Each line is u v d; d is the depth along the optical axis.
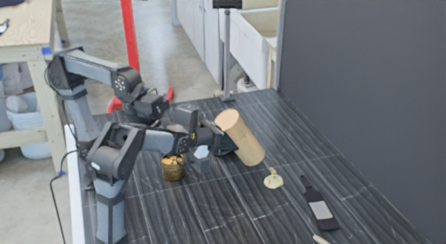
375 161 1.517
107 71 1.289
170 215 1.429
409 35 1.270
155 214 1.433
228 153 1.715
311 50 1.802
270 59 2.680
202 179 1.581
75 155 1.710
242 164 1.656
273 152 1.721
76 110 1.453
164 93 3.918
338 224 1.382
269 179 1.551
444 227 1.274
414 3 1.235
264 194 1.514
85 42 4.985
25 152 3.156
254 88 3.432
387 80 1.387
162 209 1.452
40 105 2.724
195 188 1.540
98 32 5.247
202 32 4.115
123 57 4.654
